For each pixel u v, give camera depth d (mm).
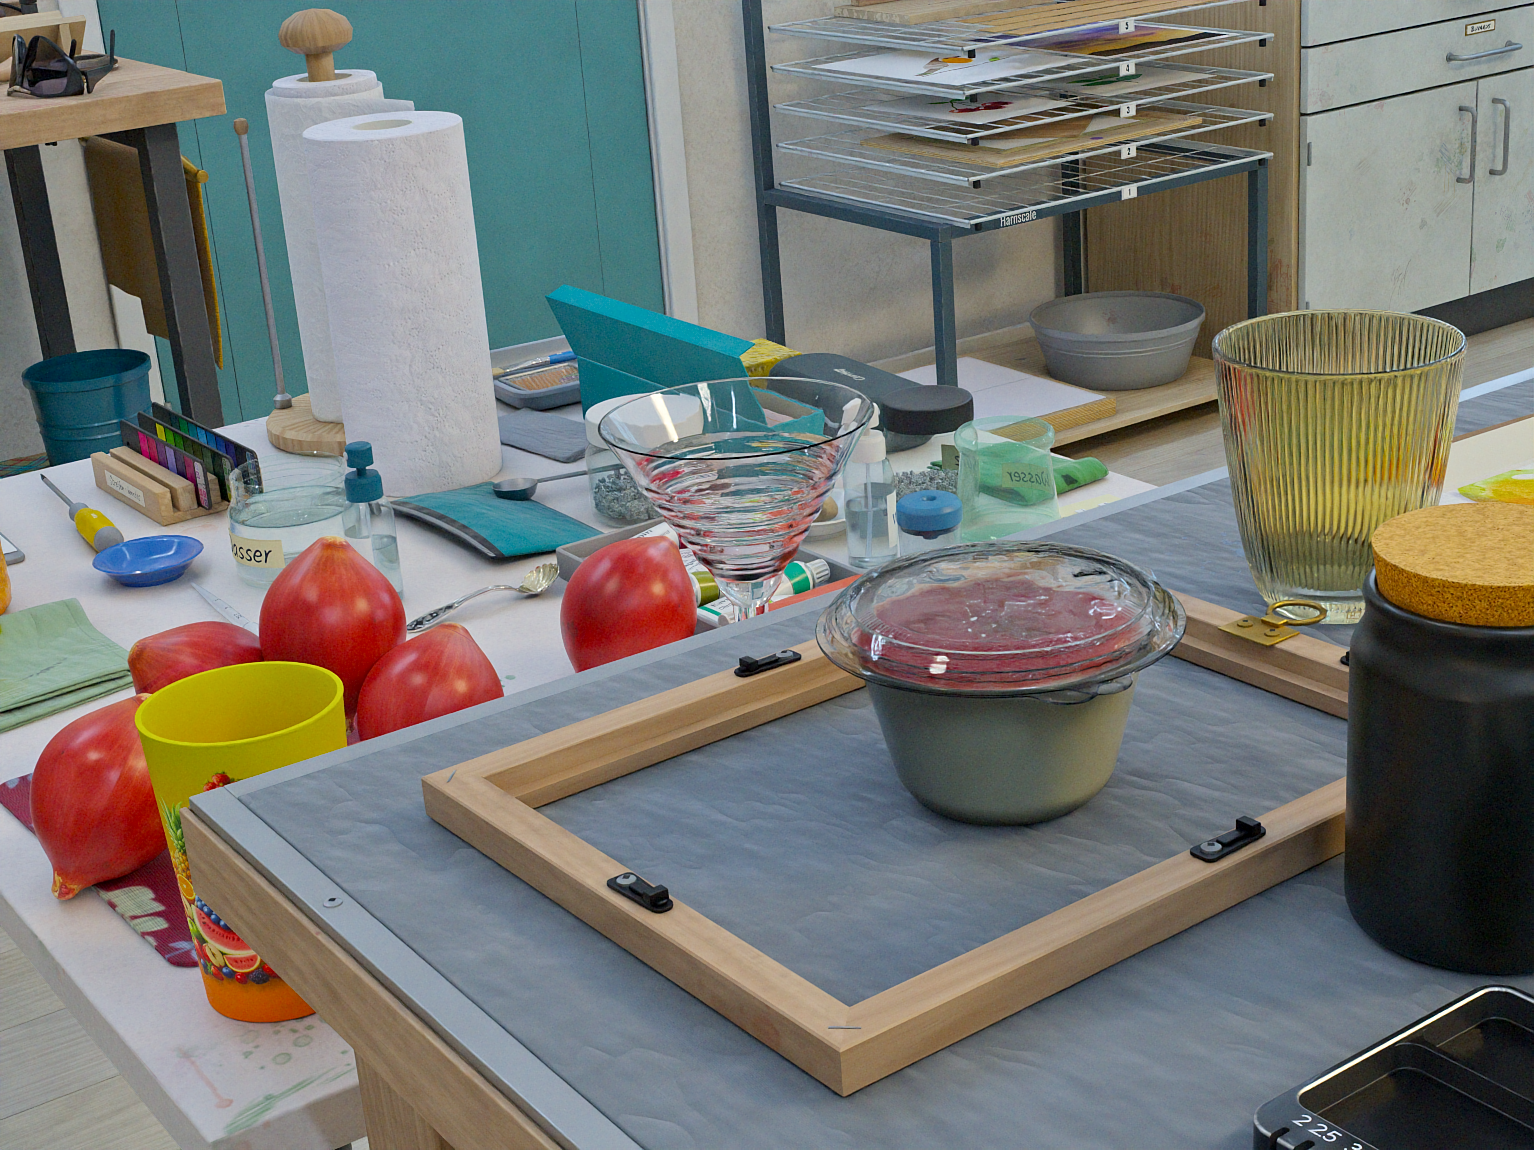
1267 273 4064
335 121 1523
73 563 1456
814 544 1390
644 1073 569
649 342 1533
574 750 722
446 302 1498
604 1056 577
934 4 3821
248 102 3438
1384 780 579
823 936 626
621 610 1169
